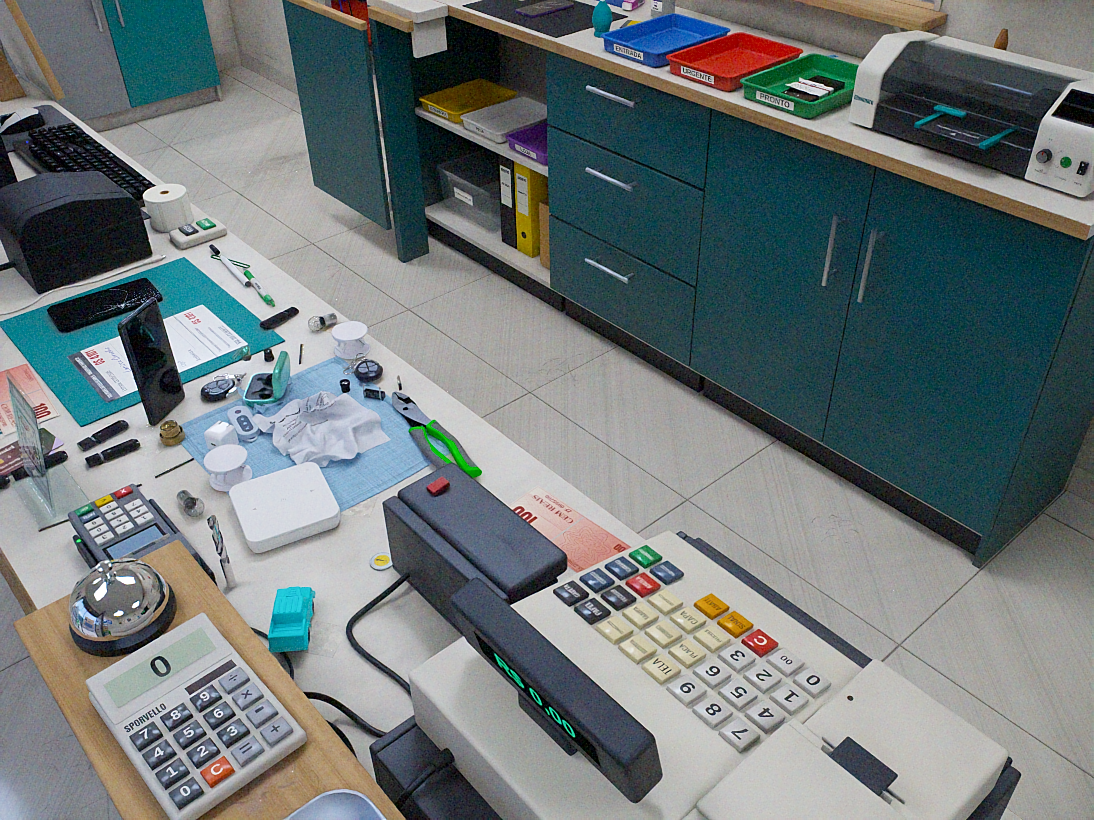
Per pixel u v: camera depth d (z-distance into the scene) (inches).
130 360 48.25
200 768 27.98
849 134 79.44
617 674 30.38
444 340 119.49
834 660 32.26
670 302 104.42
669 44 97.59
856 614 84.79
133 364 48.43
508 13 106.92
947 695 78.14
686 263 100.06
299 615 38.96
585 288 114.83
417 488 40.63
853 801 26.26
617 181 100.52
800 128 81.18
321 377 54.01
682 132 93.04
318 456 47.89
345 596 41.53
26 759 75.01
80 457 49.03
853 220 82.44
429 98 129.08
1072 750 74.07
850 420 91.94
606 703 25.78
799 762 27.20
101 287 61.97
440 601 39.90
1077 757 73.60
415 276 131.77
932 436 85.48
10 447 49.65
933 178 73.92
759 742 28.79
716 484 98.17
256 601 41.39
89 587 31.78
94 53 165.55
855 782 26.69
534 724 28.85
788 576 88.34
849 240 83.59
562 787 27.24
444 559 37.78
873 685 30.57
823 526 93.26
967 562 89.32
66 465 48.57
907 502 93.41
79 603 31.57
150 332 49.08
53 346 56.76
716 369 103.26
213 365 54.97
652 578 34.33
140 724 29.17
